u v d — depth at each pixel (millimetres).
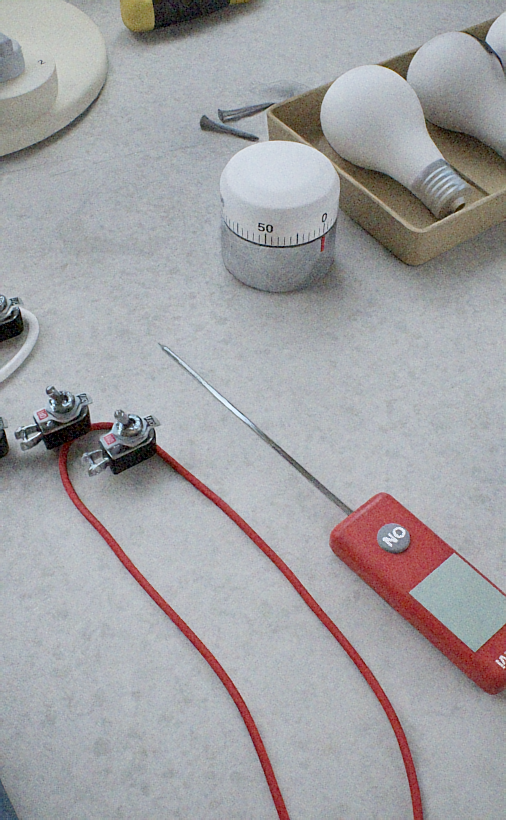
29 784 370
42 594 422
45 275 545
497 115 578
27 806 365
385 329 518
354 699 391
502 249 556
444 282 539
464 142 613
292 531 441
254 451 469
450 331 516
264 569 429
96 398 490
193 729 384
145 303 531
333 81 610
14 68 600
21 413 484
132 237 564
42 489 456
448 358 505
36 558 433
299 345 511
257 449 470
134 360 505
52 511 449
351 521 425
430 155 552
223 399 476
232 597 421
